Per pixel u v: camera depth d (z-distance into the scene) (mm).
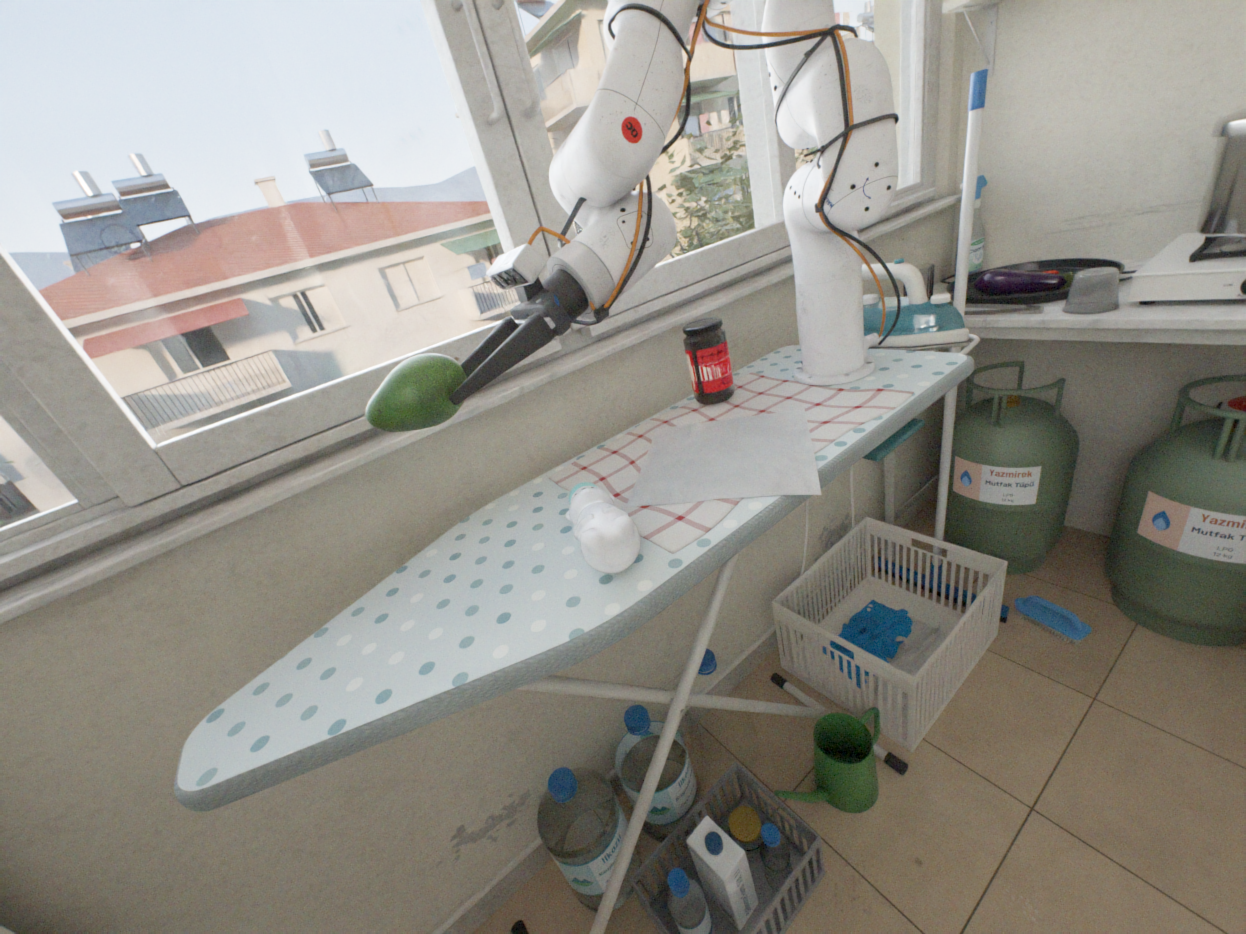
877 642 1314
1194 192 1048
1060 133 1164
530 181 710
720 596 774
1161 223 1104
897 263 830
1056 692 1123
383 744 798
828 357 767
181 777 413
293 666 504
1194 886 809
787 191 708
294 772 407
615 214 496
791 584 1281
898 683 1019
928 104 1254
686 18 486
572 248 483
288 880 763
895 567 1439
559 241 518
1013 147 1240
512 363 454
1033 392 1192
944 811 982
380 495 700
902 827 977
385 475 697
